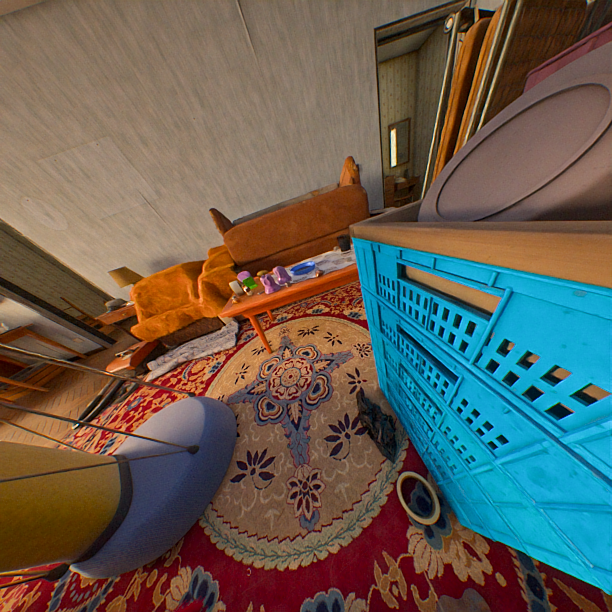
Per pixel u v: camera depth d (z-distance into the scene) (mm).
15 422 1472
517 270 91
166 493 513
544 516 143
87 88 1206
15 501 371
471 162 172
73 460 524
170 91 1292
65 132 1291
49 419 1347
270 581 421
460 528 402
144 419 1020
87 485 484
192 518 542
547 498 134
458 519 400
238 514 541
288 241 1471
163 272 1607
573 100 117
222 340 1448
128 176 1499
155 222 1727
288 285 891
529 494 151
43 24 1046
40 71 1130
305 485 550
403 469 513
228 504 569
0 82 1121
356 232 272
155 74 1235
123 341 2485
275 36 1257
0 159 1295
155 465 596
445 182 194
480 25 695
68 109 1237
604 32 147
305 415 742
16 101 1173
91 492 476
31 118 1224
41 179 1397
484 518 265
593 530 110
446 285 160
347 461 568
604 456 90
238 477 625
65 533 405
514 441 146
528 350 106
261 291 982
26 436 1251
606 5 839
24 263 2659
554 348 93
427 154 3038
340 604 370
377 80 1504
